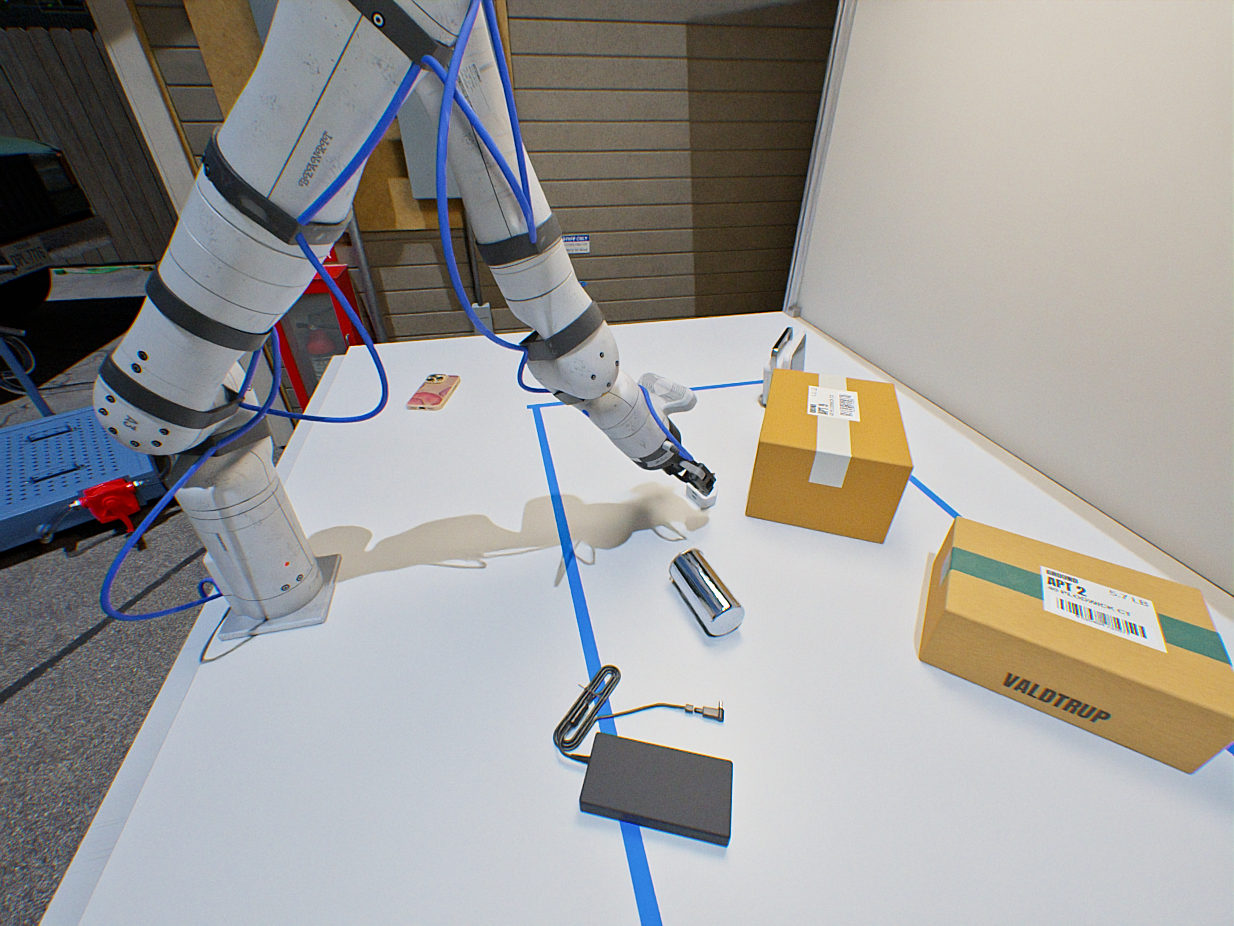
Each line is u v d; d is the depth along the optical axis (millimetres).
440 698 564
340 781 495
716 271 2403
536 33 1801
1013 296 923
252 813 472
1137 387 760
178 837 457
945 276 1055
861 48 1197
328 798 483
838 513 758
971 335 1015
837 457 711
